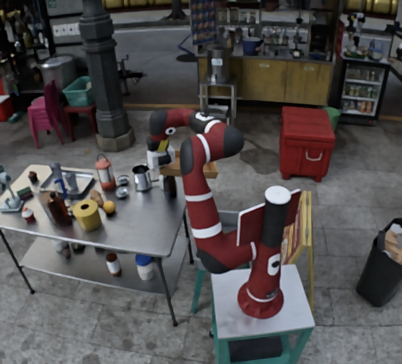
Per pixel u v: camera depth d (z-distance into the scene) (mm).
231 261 1147
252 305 1323
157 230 1616
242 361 1559
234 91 3996
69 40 3959
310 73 3685
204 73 3975
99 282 1903
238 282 1463
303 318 1289
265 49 3767
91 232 1615
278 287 1283
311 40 3795
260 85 3911
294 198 1108
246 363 1548
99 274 1952
